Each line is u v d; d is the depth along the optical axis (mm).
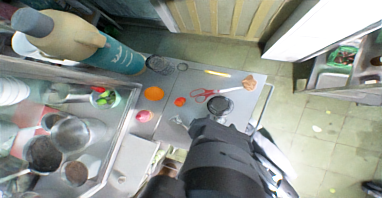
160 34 1277
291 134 1020
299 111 1022
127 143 526
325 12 511
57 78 267
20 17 239
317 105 1004
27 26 234
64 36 262
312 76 900
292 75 1049
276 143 1033
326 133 981
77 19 280
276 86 1063
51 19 257
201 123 210
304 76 1034
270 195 424
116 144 513
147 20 1216
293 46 812
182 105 495
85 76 304
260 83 465
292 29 653
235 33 1073
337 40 666
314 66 902
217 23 985
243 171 112
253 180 108
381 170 909
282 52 923
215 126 209
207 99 493
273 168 738
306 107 1018
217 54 1165
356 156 940
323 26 588
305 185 980
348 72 865
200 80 503
